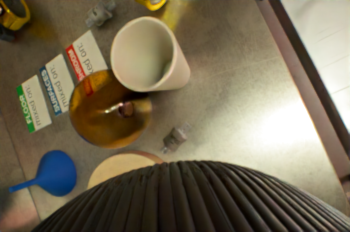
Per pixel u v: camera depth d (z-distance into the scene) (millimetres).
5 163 405
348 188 1015
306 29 283
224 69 299
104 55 357
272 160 286
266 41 281
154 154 338
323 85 285
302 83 1056
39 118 407
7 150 418
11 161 417
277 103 280
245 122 294
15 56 420
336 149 1024
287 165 280
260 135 289
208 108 308
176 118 324
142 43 244
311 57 284
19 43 416
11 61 425
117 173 329
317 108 1041
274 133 283
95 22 335
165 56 297
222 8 295
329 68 278
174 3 316
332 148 1029
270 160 286
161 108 330
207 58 305
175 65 198
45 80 397
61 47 384
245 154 296
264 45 282
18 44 416
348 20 268
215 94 304
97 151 370
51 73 392
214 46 301
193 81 313
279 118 280
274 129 283
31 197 424
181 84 287
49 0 387
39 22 397
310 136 270
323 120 1036
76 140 383
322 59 279
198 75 310
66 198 398
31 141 418
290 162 279
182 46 315
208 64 305
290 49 1065
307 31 283
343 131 288
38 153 414
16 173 416
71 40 376
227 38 296
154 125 335
